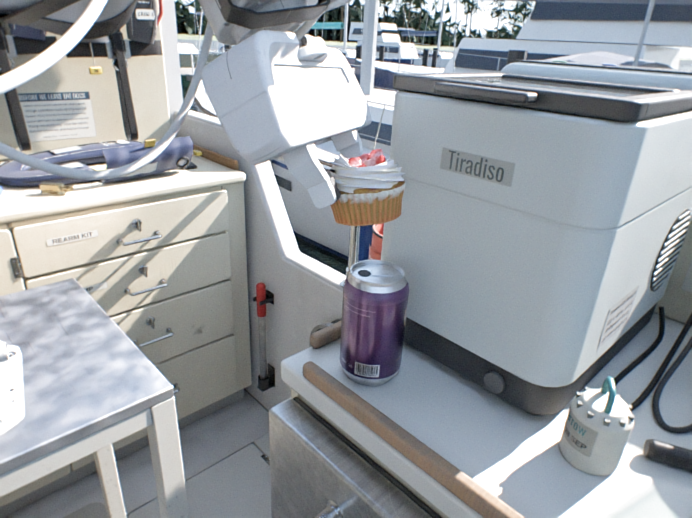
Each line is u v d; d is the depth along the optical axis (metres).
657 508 0.390
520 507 0.385
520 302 0.437
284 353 1.565
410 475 0.423
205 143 1.596
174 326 1.424
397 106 0.485
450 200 0.464
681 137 0.427
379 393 0.500
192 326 1.468
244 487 1.450
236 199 1.445
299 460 0.508
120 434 0.571
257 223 1.485
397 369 0.510
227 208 1.414
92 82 1.490
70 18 0.362
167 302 1.381
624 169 0.363
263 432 1.654
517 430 0.462
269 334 1.606
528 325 0.437
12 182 1.171
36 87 1.397
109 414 0.551
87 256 1.186
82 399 0.570
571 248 0.392
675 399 0.515
